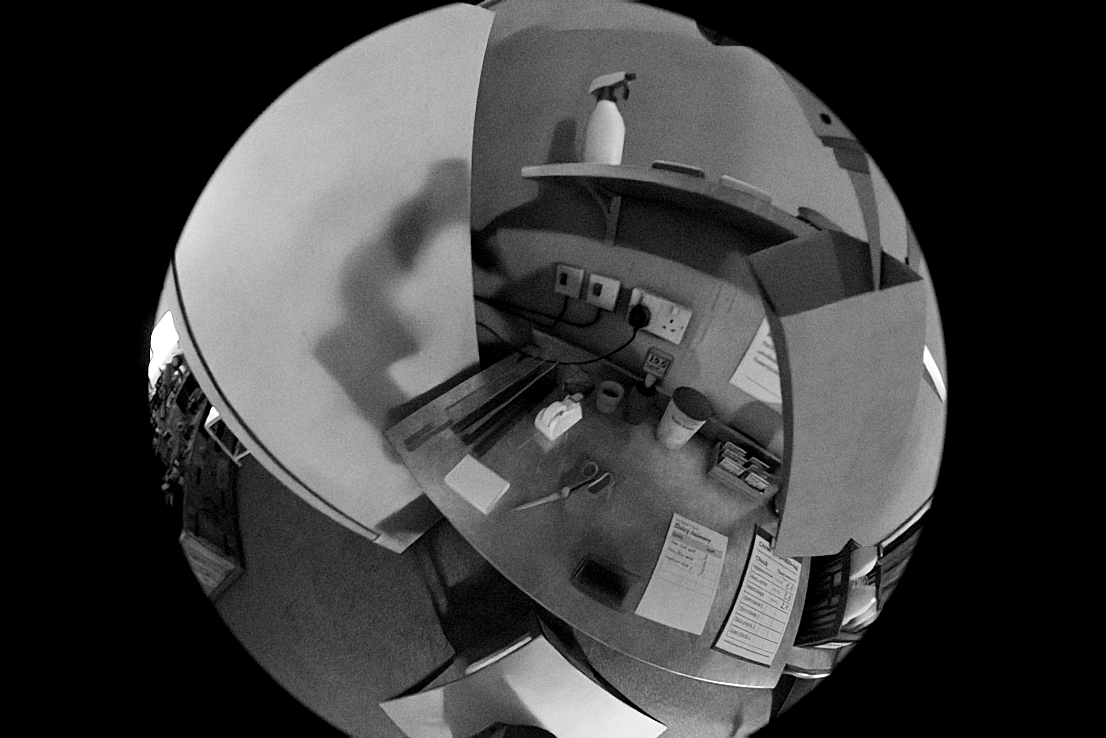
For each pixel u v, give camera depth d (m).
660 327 0.489
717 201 0.189
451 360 0.667
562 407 0.483
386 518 0.691
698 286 0.411
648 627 0.221
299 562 0.588
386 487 0.643
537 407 0.568
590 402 0.598
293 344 0.272
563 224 0.526
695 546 0.322
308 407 0.344
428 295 0.499
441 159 0.309
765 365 0.378
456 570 0.880
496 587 0.847
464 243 0.496
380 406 0.523
